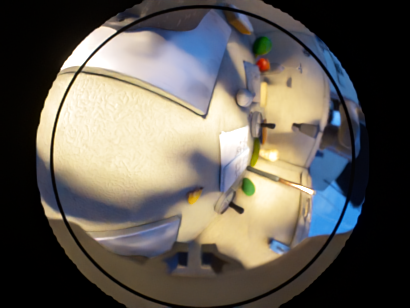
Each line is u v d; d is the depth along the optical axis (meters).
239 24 0.078
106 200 0.070
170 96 0.089
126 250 0.079
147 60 0.051
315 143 0.298
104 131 0.058
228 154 0.221
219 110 0.168
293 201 0.287
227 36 0.092
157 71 0.063
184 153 0.141
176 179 0.144
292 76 0.230
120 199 0.084
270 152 0.471
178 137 0.125
